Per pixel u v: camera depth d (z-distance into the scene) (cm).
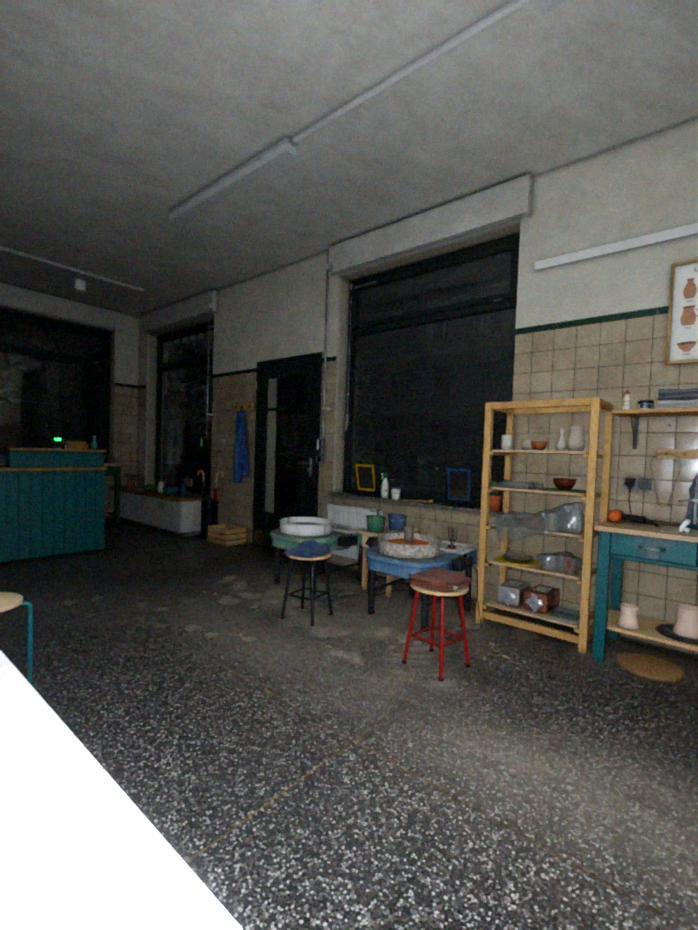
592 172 315.0
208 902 39.7
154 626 296.3
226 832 139.1
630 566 301.9
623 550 258.2
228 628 297.1
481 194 358.5
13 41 240.3
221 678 232.2
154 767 166.2
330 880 124.7
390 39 231.8
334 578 423.2
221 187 354.4
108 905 39.2
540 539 339.2
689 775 171.5
